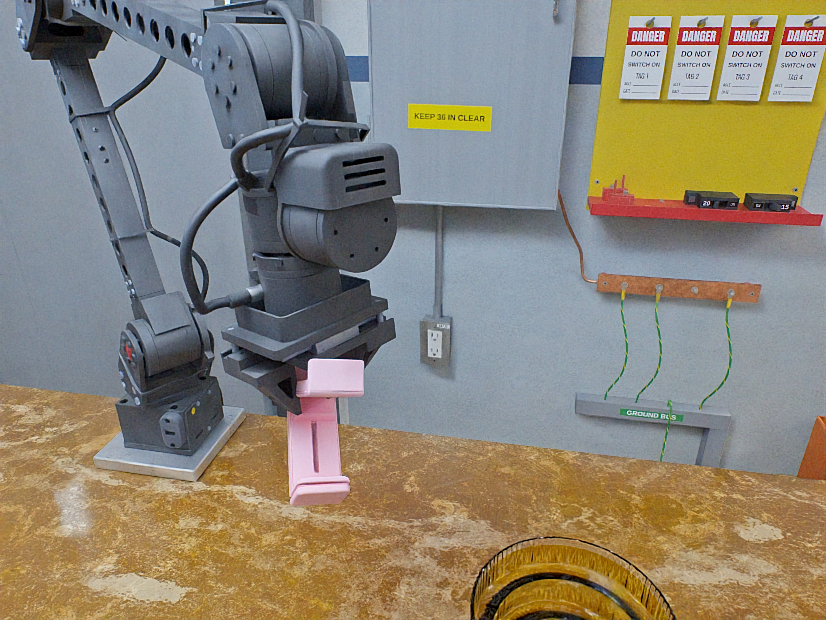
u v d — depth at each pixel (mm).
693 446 1430
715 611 570
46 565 622
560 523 674
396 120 1152
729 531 663
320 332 407
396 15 1076
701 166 1163
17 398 911
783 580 603
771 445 1388
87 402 901
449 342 1390
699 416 1356
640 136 1163
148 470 745
